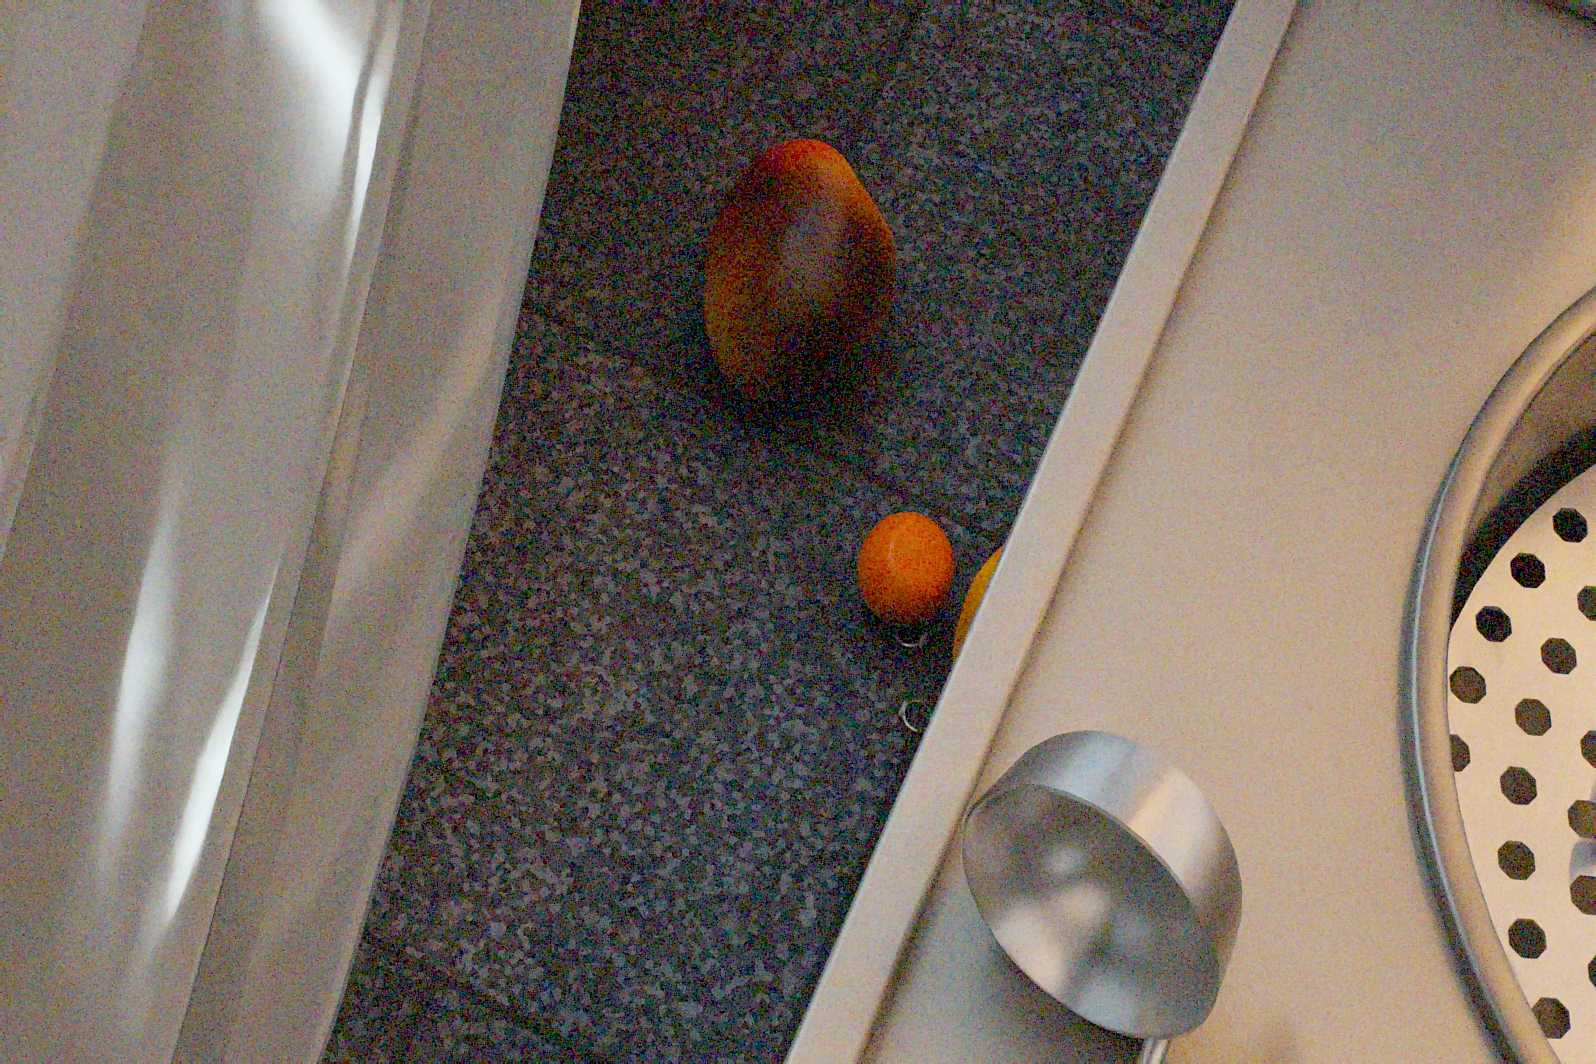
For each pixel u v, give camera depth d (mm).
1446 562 1079
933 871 1002
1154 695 1052
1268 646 1066
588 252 2072
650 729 1903
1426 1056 997
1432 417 1119
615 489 1984
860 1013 975
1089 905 1006
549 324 2041
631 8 2177
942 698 1033
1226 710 1052
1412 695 1053
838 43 2179
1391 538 1092
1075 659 1056
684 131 2129
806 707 1921
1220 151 1157
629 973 1824
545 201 2089
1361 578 1083
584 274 2063
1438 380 1127
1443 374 1129
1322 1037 997
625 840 1865
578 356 2031
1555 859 1124
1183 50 2207
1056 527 1070
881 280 1974
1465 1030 1003
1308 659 1065
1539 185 1176
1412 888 1026
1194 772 1039
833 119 2146
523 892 1843
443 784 1872
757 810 1884
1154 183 2146
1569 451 1211
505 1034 1798
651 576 1956
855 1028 973
